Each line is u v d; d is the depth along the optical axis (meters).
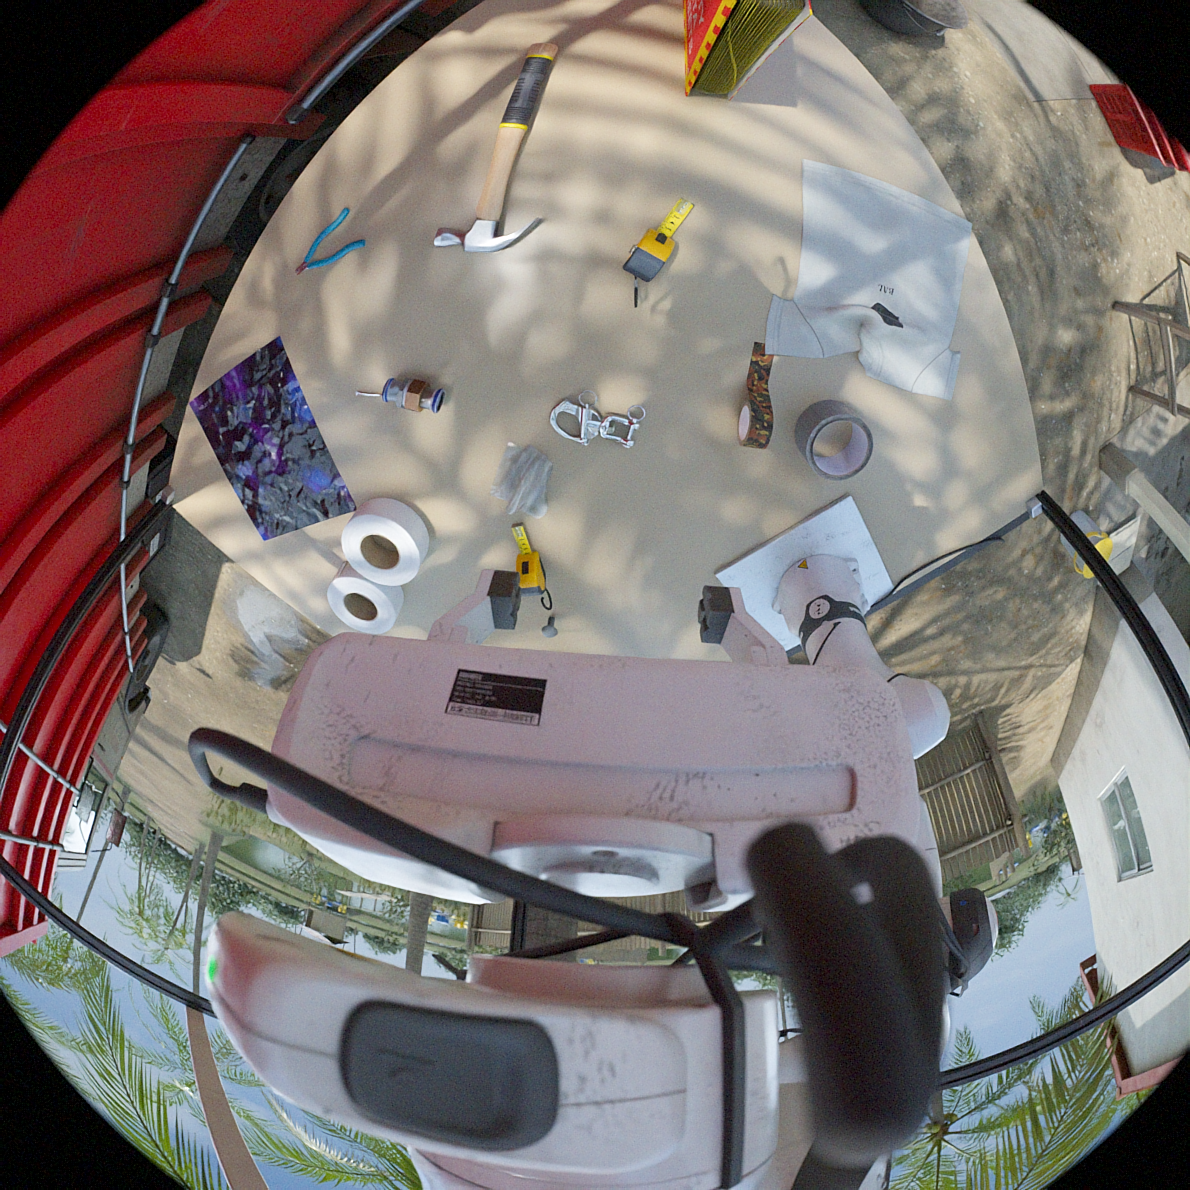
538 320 0.535
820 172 0.355
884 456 0.648
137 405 0.552
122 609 1.027
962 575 1.838
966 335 0.478
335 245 0.421
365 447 0.659
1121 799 1.836
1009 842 2.041
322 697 0.119
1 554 0.235
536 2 0.167
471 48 0.223
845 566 0.769
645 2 0.173
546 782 0.114
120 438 0.577
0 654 0.279
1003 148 0.491
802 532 0.749
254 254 0.393
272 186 0.535
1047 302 0.877
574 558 0.816
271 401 0.579
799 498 0.716
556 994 0.065
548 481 0.711
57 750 0.636
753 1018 0.059
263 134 0.276
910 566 0.801
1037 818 5.926
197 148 0.187
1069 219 0.565
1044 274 0.801
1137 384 0.911
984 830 2.287
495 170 0.364
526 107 0.300
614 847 0.089
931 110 0.505
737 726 0.128
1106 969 1.303
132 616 1.188
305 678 0.121
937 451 0.627
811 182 0.369
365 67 0.469
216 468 0.655
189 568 1.899
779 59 0.230
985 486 0.658
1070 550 1.534
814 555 0.781
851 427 0.621
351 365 0.559
